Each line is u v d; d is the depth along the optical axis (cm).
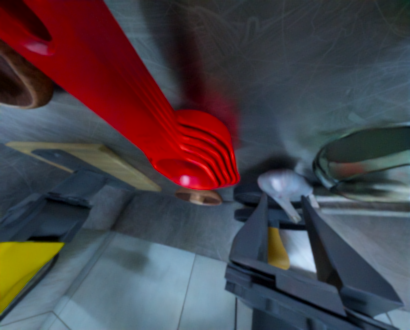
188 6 5.5
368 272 6.6
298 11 5.2
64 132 16.6
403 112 7.8
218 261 26.0
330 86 7.2
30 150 21.5
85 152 18.4
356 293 6.3
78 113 12.9
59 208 18.4
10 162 24.4
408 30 5.1
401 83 6.6
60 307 28.3
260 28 5.7
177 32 6.3
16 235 14.2
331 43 5.8
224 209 31.9
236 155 14.7
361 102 7.7
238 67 7.2
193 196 26.3
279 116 9.4
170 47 6.9
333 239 8.4
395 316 16.0
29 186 26.0
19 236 14.4
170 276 26.5
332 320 5.5
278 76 7.2
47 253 16.0
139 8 5.8
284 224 23.0
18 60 6.6
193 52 6.9
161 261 29.3
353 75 6.6
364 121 8.7
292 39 5.9
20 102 9.8
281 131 10.6
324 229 9.1
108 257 34.1
